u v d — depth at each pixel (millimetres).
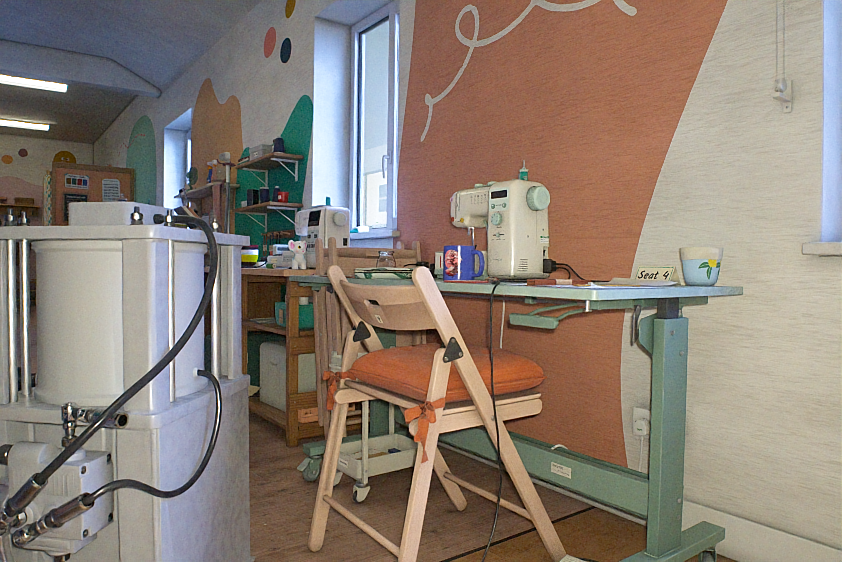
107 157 9743
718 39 1622
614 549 1647
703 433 1665
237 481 1467
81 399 1172
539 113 2156
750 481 1558
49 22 5402
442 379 1317
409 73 2807
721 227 1623
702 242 1667
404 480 2178
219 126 5053
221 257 1516
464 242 2494
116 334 1190
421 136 2733
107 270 1182
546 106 2129
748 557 1545
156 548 1127
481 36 2402
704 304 1663
